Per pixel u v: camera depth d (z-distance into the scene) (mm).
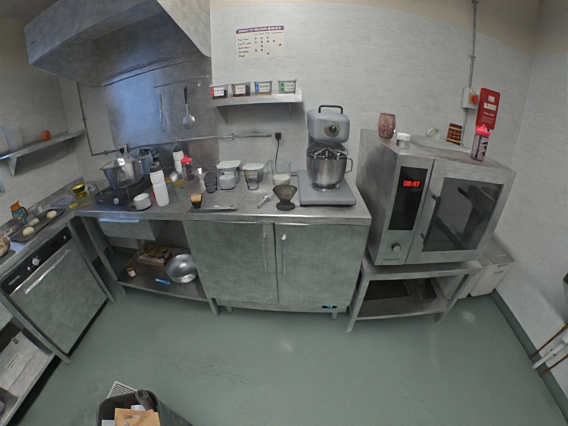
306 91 1252
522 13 669
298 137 1408
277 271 1192
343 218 996
